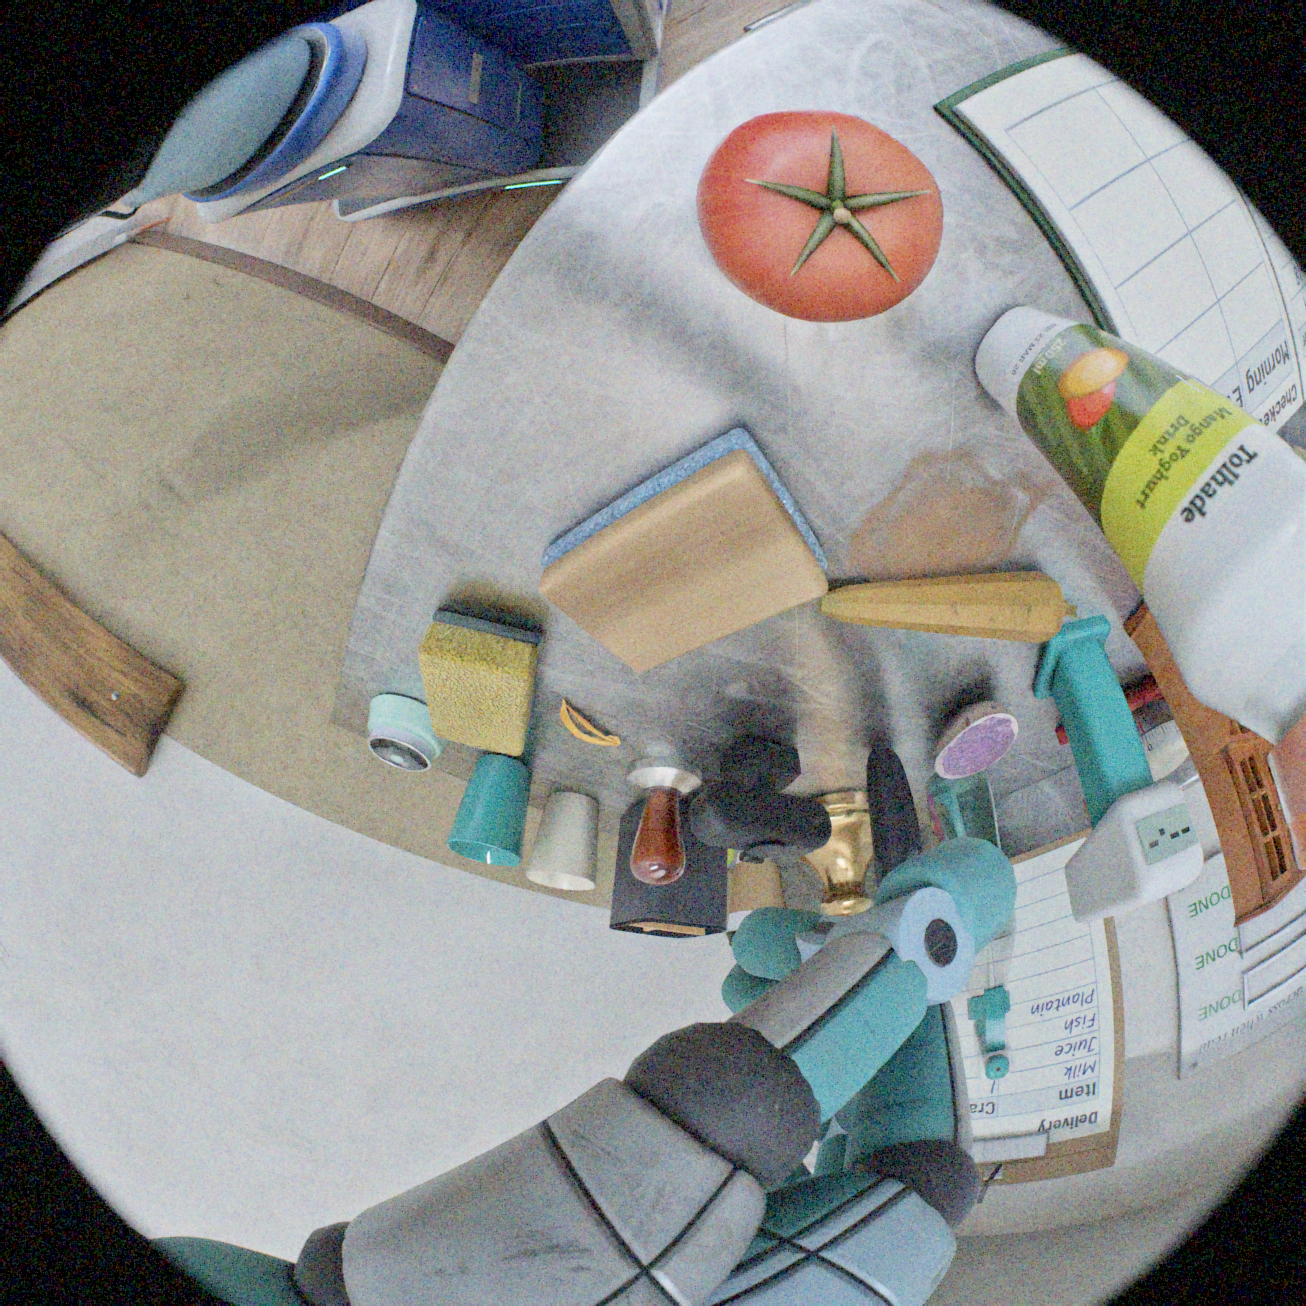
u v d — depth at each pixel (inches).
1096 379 2.35
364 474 20.25
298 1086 7.91
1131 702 8.99
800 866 21.33
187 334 12.77
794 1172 3.03
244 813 11.29
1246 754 4.06
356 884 13.11
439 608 8.91
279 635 14.56
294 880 11.63
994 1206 5.96
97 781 7.18
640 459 6.29
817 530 7.05
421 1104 10.26
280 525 15.96
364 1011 11.02
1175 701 5.93
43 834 4.50
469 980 14.04
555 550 7.21
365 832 14.19
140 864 7.61
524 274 4.07
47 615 5.93
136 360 9.71
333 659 15.94
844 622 8.63
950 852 2.95
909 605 7.14
